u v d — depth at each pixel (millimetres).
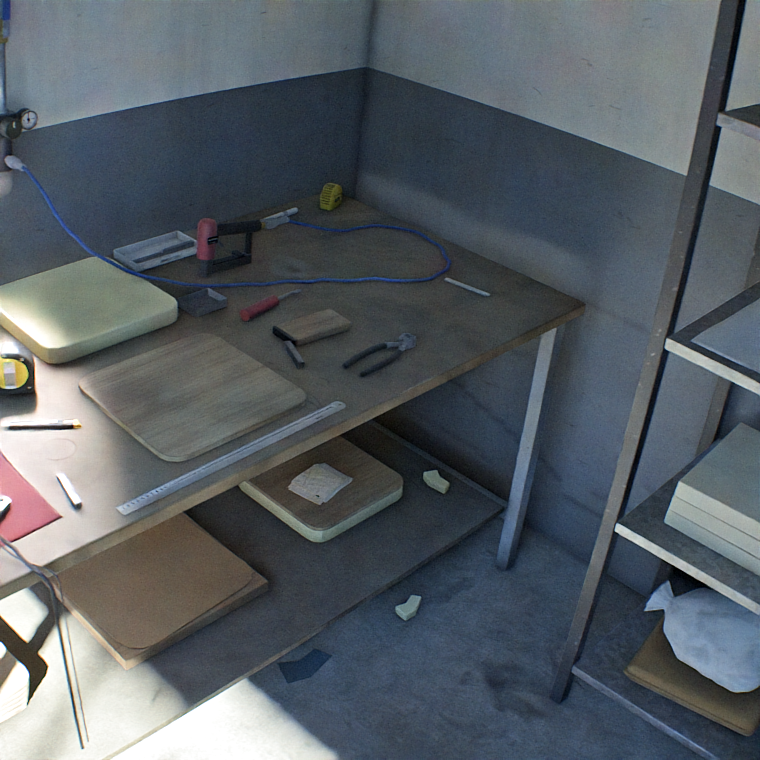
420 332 2193
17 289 2111
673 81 2197
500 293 2405
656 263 2403
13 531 1494
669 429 2535
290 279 2341
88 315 2038
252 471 1727
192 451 1714
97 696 2000
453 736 2283
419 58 2704
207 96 2470
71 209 2311
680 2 2108
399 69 2769
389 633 2565
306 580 2395
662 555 2023
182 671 2096
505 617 2656
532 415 2559
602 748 2278
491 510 2703
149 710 1988
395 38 2739
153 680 2062
